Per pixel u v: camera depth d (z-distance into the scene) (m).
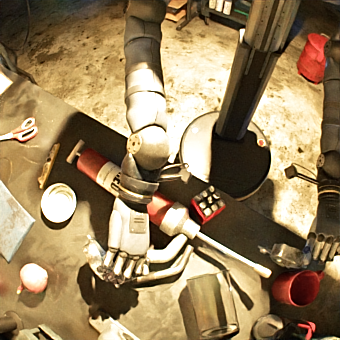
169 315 0.467
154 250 0.505
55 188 0.565
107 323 0.437
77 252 0.520
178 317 0.466
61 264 0.505
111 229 0.378
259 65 0.843
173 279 0.502
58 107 0.683
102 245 0.529
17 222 0.529
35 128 0.640
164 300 0.482
